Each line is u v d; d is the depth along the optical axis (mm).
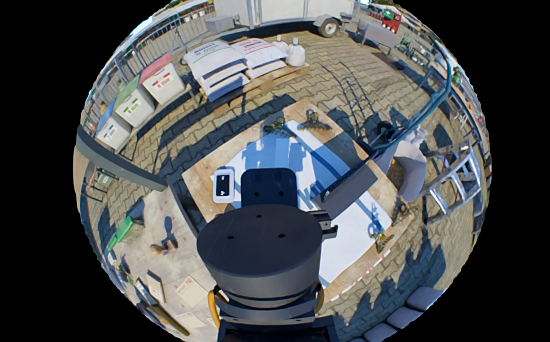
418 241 947
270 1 1073
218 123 1376
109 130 744
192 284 258
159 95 1018
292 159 415
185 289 249
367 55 1979
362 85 1598
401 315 460
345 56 1883
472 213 890
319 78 1606
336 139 440
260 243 60
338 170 405
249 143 436
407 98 1581
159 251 235
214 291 60
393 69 1877
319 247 57
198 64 877
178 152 1279
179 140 1325
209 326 198
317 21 1758
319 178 398
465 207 973
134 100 818
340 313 758
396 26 1746
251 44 1183
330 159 416
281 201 127
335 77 1630
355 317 713
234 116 1399
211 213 368
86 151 79
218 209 372
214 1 1159
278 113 473
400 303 680
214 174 391
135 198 1105
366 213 363
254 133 448
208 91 1198
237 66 1139
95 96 661
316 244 56
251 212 90
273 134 444
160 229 308
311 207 372
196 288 255
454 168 594
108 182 1085
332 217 337
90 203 982
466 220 890
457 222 926
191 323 189
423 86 1808
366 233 344
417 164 588
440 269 727
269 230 70
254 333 51
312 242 58
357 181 367
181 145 1302
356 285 864
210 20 1347
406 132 701
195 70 885
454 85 841
